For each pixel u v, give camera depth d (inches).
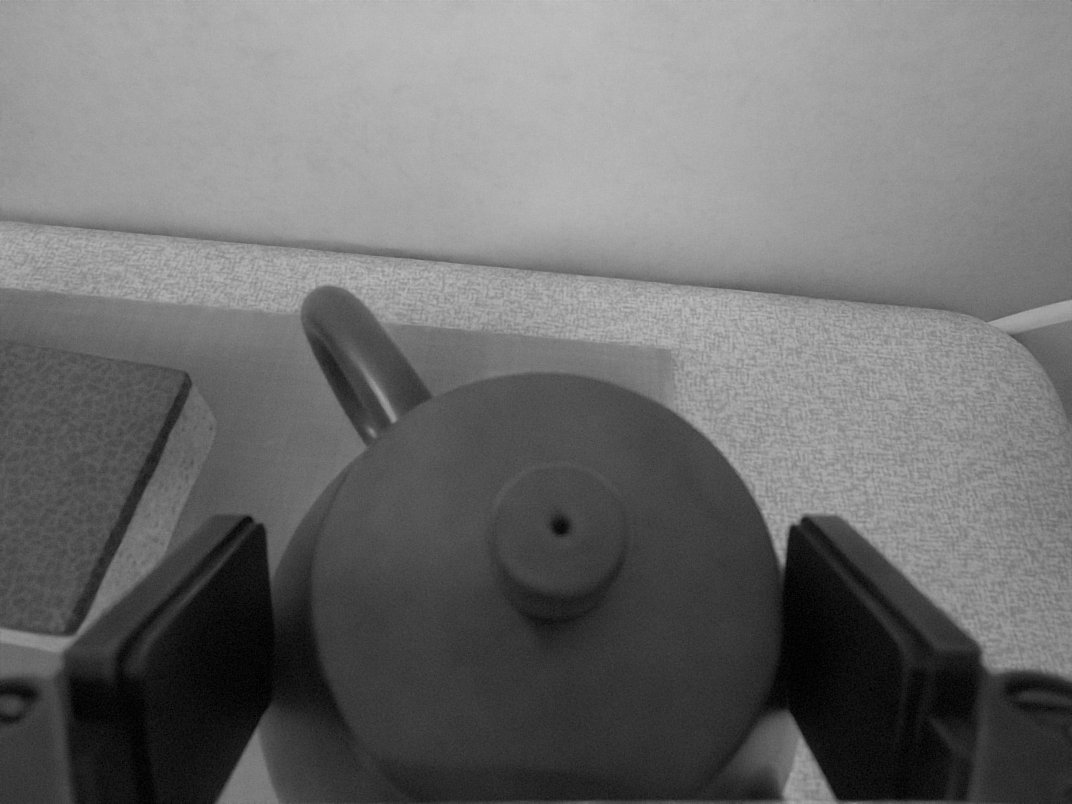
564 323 8.03
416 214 9.94
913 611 3.27
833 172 8.90
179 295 7.85
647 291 8.37
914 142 8.45
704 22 7.39
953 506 7.22
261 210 10.05
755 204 9.41
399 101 8.41
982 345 8.30
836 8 7.18
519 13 7.42
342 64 8.05
